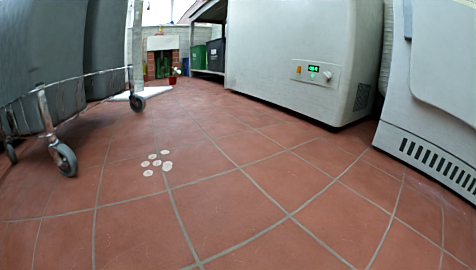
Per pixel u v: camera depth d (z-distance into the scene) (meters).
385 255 0.136
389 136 0.382
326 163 0.370
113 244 0.142
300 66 0.571
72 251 0.097
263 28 0.688
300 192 0.281
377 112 0.809
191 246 0.174
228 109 0.733
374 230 0.183
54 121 0.202
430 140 0.260
